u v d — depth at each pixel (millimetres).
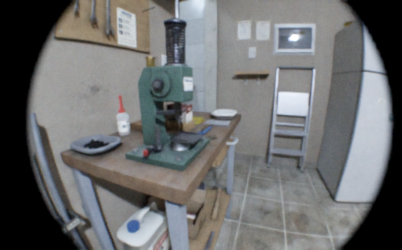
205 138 529
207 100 2070
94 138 519
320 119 1724
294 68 1666
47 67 380
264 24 1680
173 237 375
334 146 1416
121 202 698
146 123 457
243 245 958
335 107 1462
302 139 1840
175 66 376
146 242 540
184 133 479
